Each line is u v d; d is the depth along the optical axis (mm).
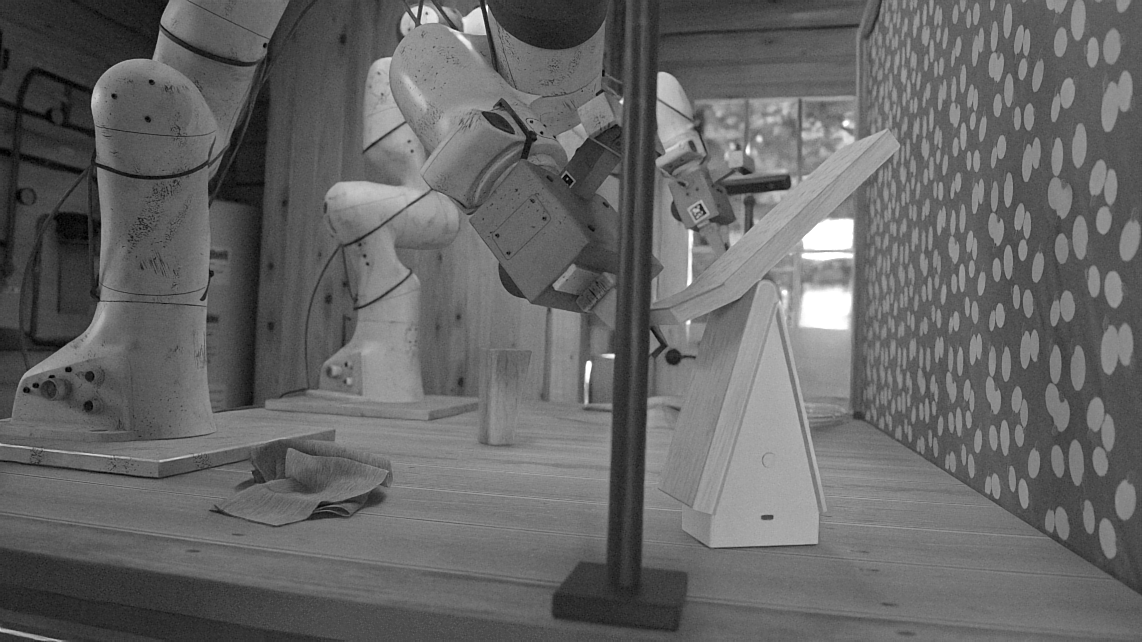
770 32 2768
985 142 743
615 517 381
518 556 468
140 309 784
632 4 389
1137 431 430
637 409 381
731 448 498
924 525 586
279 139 2547
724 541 502
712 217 1267
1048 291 573
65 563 419
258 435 844
